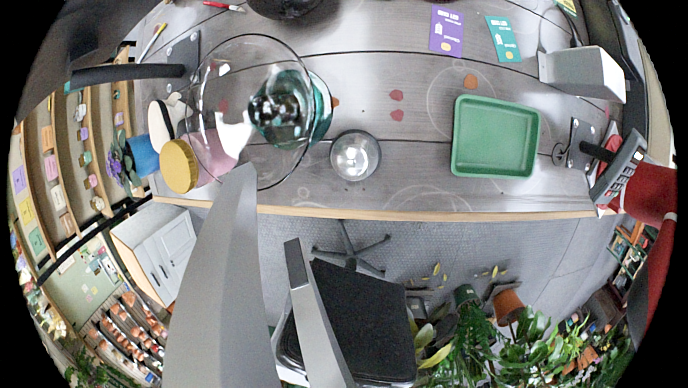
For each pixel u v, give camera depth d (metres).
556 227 1.163
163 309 2.506
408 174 0.325
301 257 0.111
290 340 0.516
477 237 1.335
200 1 0.236
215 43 0.278
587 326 1.039
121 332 1.269
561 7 0.107
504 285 1.381
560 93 0.204
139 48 0.284
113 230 1.120
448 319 1.645
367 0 0.225
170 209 1.663
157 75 0.240
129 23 0.114
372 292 0.887
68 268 0.742
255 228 0.061
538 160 0.266
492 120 0.262
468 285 1.496
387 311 0.791
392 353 0.564
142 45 0.280
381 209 0.357
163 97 0.336
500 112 0.253
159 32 0.261
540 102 0.227
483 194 0.314
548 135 0.244
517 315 1.137
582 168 0.235
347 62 0.272
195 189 0.416
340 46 0.264
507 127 0.259
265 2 0.169
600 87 0.087
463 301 1.358
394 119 0.294
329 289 0.825
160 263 1.329
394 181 0.334
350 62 0.272
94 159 0.617
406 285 1.614
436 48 0.239
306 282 0.099
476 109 0.262
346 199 0.360
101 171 0.837
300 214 0.389
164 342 2.243
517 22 0.179
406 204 0.346
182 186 0.250
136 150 0.293
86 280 1.045
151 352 1.760
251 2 0.172
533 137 0.244
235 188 0.064
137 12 0.103
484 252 1.375
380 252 1.512
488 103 0.244
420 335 1.057
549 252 1.265
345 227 1.472
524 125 0.249
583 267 1.229
